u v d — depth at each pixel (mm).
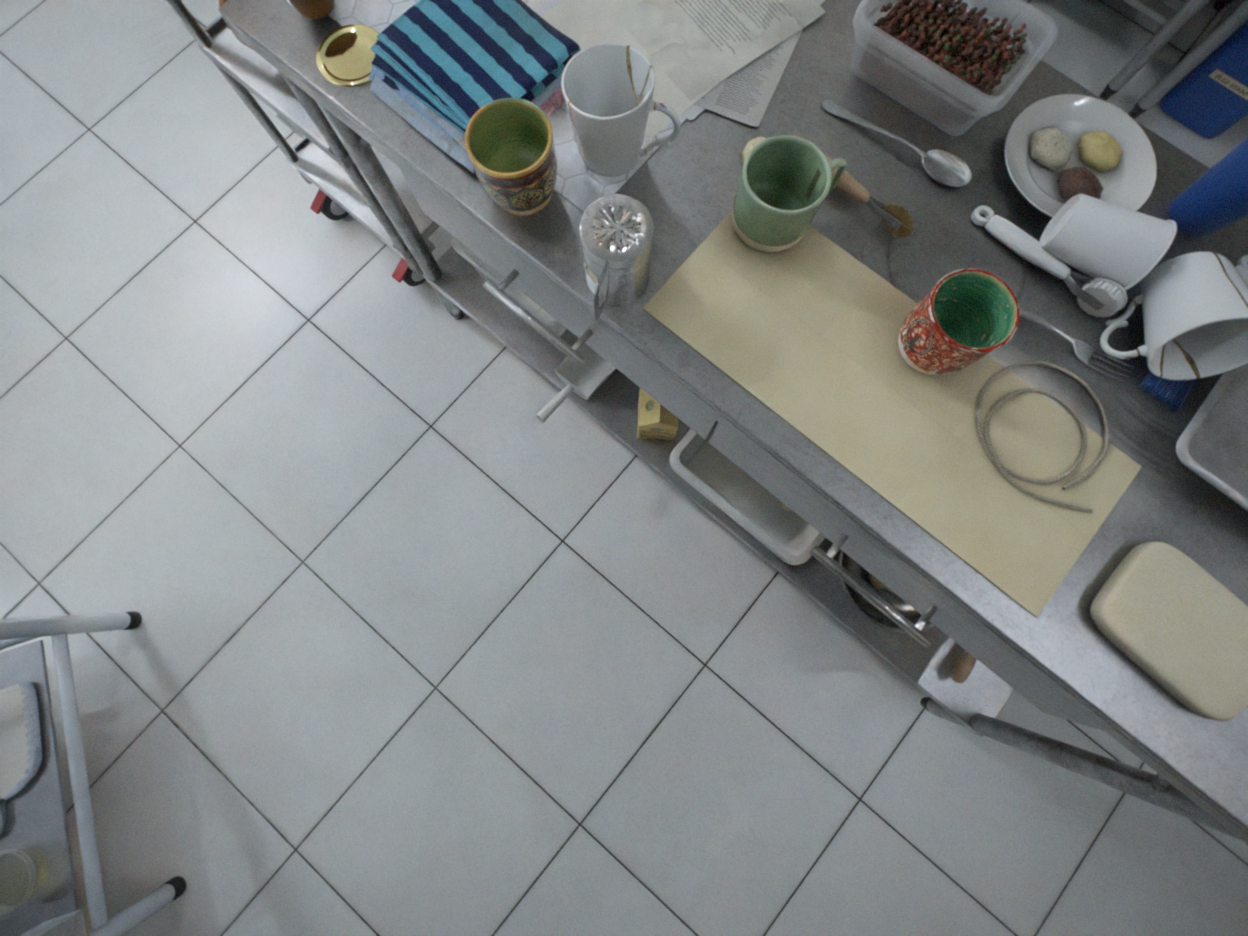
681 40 736
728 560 1485
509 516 1507
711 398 650
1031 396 647
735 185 701
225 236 1662
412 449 1541
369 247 1655
